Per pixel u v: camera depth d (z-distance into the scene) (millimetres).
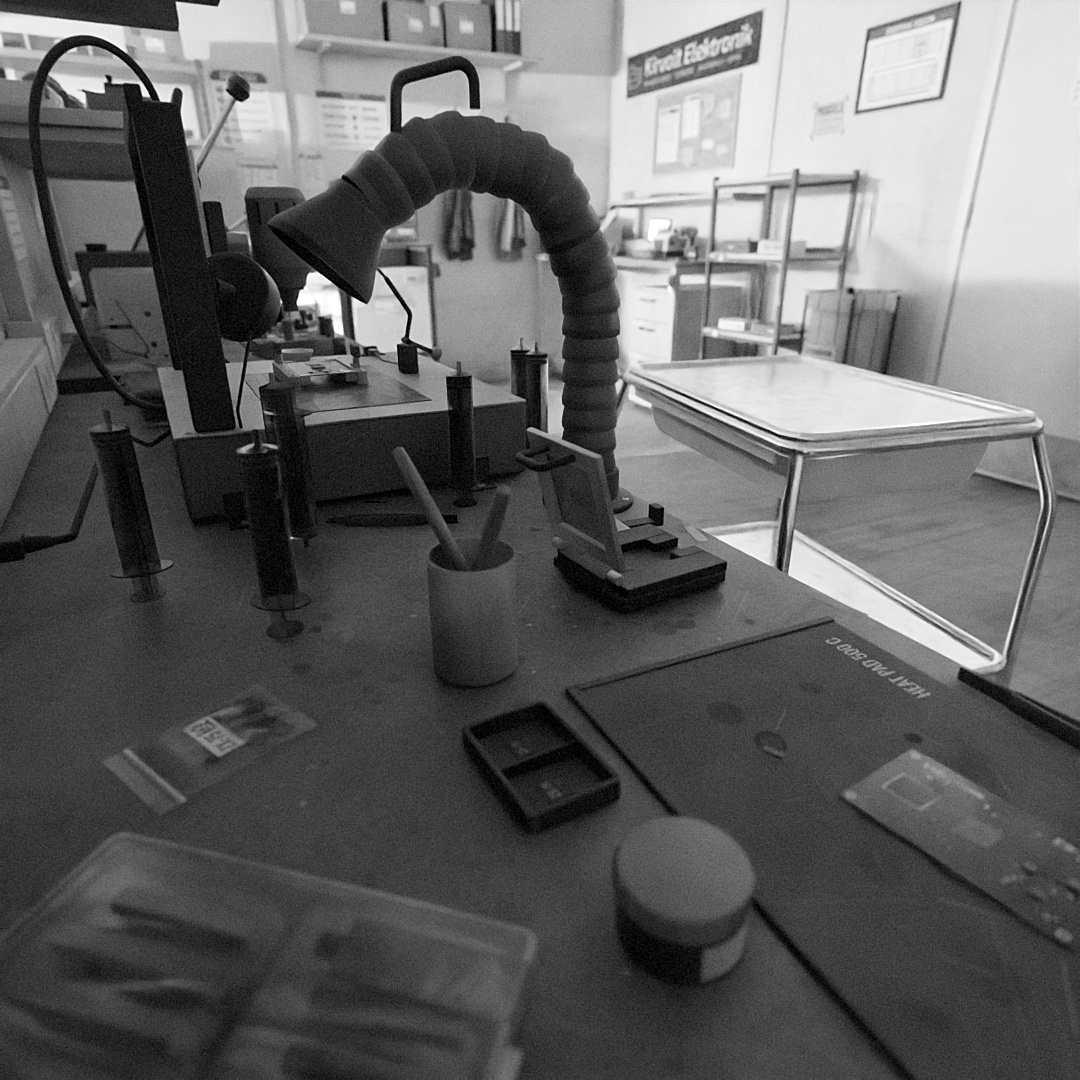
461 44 4485
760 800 349
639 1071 242
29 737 403
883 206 3537
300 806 352
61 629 511
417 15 4327
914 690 430
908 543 2641
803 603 537
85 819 347
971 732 395
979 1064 242
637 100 5013
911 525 2799
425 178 549
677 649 479
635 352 4503
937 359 3417
